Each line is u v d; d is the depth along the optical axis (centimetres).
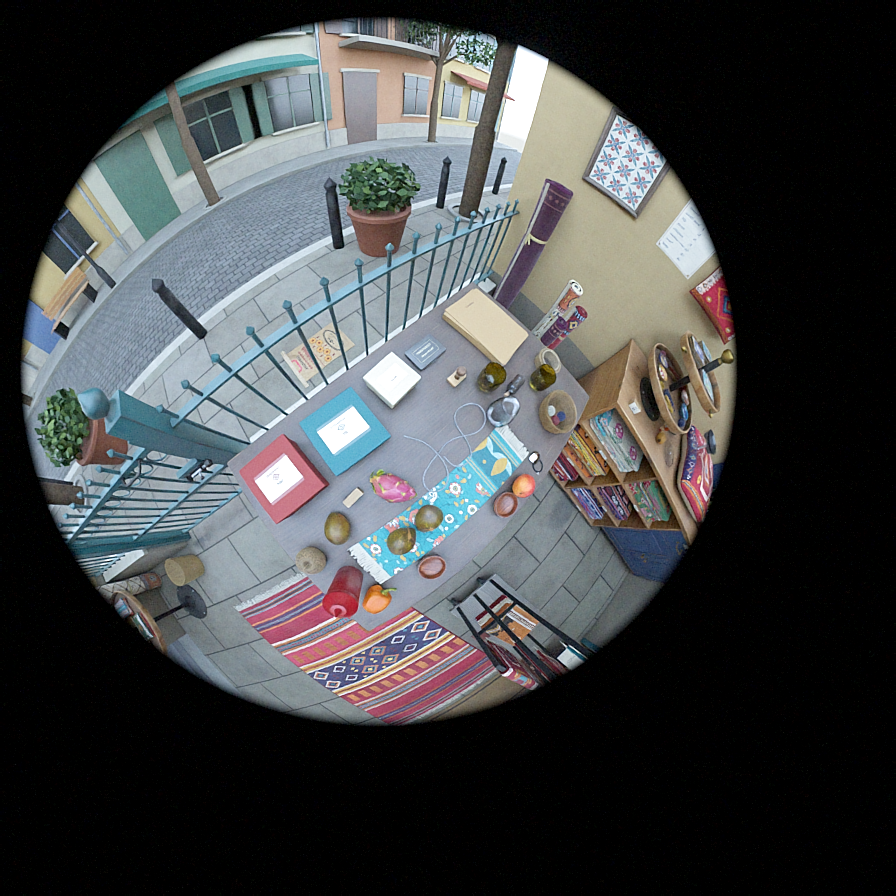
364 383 75.1
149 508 57.1
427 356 77.0
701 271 24.5
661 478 43.0
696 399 42.0
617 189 39.6
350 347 170.8
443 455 65.6
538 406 71.0
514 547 110.0
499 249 117.6
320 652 75.2
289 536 55.0
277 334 56.7
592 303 85.9
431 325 84.1
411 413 71.1
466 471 63.1
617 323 77.2
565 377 75.3
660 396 43.6
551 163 56.0
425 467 64.3
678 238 28.0
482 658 67.1
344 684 59.4
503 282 116.6
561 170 54.9
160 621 53.4
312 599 97.4
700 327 33.0
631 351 68.5
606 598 69.2
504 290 118.8
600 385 83.6
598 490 88.6
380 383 68.2
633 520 66.9
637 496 60.5
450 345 80.7
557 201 60.0
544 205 66.6
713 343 28.3
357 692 55.2
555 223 70.0
